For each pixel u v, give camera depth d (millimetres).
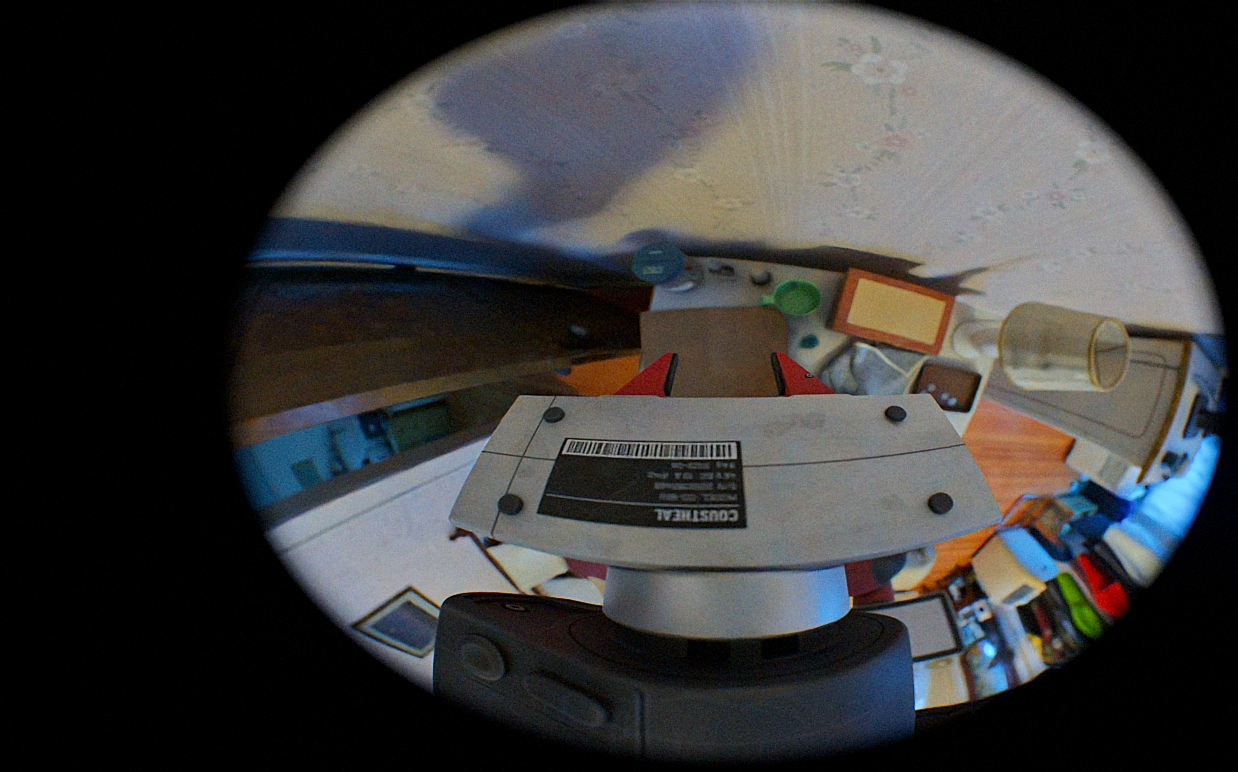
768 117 125
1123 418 243
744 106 112
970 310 477
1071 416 435
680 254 466
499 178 196
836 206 289
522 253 614
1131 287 121
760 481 53
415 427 1753
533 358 433
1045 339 222
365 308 245
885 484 50
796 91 86
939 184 168
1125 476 457
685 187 280
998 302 534
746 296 582
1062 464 1067
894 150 137
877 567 314
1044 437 1092
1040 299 381
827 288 542
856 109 95
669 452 59
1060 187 75
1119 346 142
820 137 145
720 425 66
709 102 109
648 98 100
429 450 703
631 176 246
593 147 170
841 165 186
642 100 102
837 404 72
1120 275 122
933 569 1484
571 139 148
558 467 54
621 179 252
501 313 577
